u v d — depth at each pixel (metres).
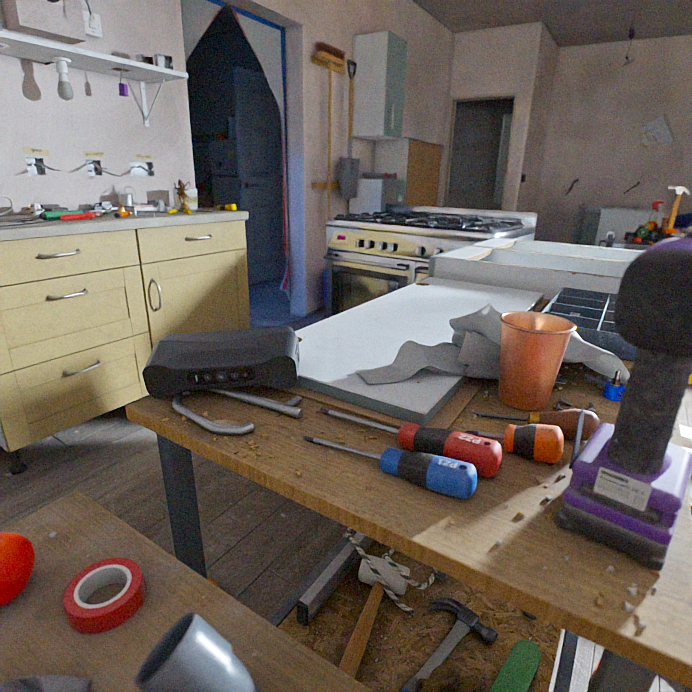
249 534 1.411
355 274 2.296
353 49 3.442
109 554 0.424
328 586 0.914
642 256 0.256
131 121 2.122
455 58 4.939
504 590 0.313
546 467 0.440
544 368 0.520
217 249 2.122
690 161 4.877
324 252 3.693
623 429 0.319
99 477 1.656
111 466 1.721
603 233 4.581
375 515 0.372
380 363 0.626
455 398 0.569
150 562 0.417
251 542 1.380
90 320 1.680
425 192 4.295
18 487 1.588
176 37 2.218
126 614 0.359
